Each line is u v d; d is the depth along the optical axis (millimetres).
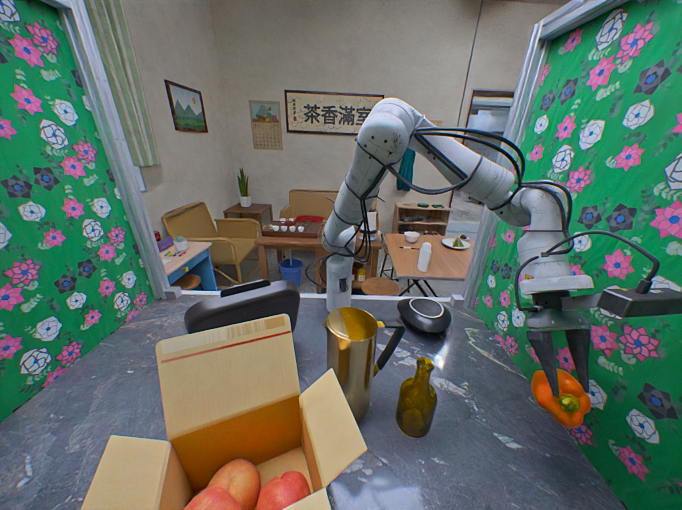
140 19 1794
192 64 2386
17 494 425
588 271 524
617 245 470
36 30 563
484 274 912
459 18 2691
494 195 457
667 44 406
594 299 368
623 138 466
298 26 2719
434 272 1430
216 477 397
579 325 424
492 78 2915
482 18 2691
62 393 591
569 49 588
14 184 535
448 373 693
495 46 2791
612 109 487
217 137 2878
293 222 2471
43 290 593
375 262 2212
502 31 2737
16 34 530
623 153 465
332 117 3072
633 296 302
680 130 387
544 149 653
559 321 414
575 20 542
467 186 462
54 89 602
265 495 378
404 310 852
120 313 801
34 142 567
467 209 6299
